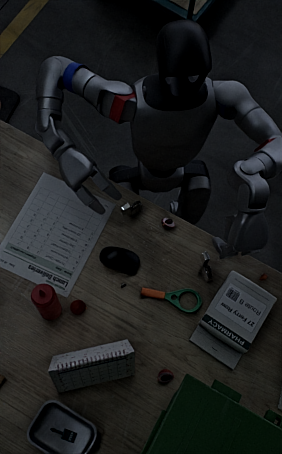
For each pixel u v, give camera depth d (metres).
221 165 2.434
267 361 1.254
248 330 1.235
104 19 2.701
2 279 1.290
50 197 1.374
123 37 2.668
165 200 2.354
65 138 1.260
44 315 1.205
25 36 2.634
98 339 1.250
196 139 1.298
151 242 1.346
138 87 1.223
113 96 1.206
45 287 1.114
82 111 2.497
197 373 1.235
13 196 1.371
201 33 1.053
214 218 2.336
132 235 1.350
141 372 1.228
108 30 2.678
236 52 2.673
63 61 1.280
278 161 1.115
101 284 1.299
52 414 1.184
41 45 2.621
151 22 2.712
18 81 2.537
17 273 1.296
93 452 1.162
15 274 1.296
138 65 2.611
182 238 1.355
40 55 2.599
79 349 1.239
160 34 1.072
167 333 1.264
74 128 2.461
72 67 1.262
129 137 2.461
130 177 1.586
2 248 1.317
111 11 2.722
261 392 1.228
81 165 1.238
